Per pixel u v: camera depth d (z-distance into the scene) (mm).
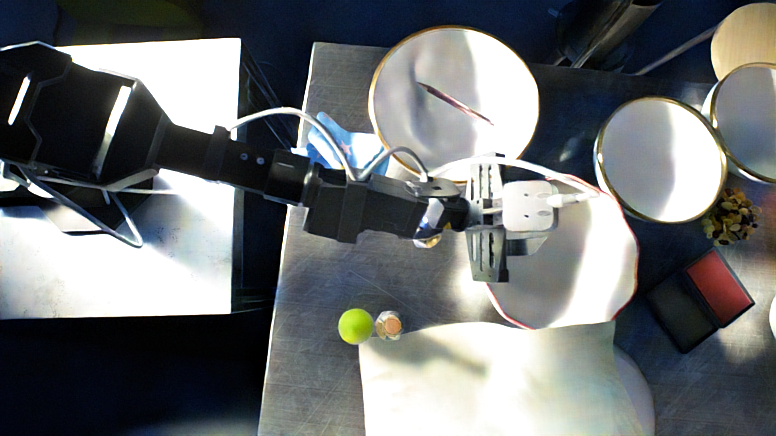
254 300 751
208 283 625
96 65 688
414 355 595
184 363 1302
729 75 598
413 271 618
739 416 585
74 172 320
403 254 622
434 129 640
